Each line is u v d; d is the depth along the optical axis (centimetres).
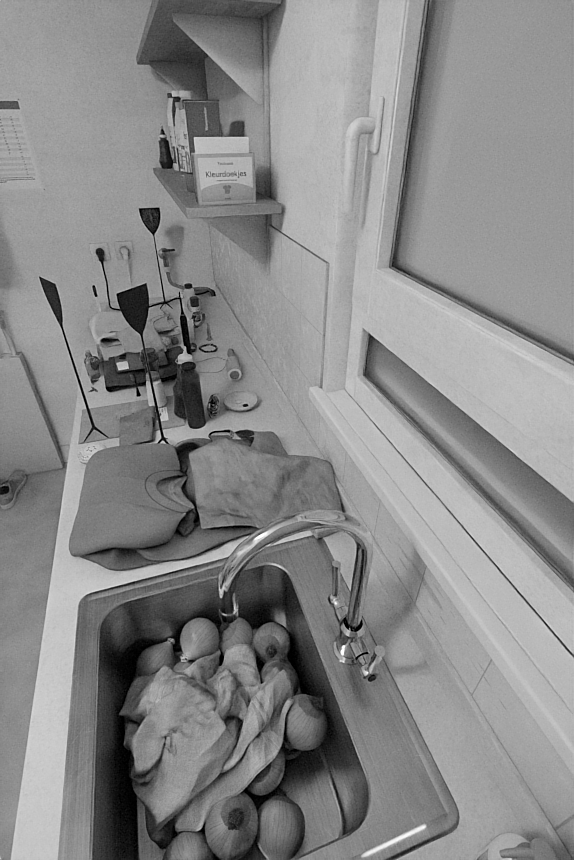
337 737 68.3
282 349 122.7
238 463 96.7
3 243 187.1
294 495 98.0
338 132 70.5
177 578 83.6
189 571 84.8
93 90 168.7
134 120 177.7
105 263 203.9
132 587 81.9
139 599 80.7
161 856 66.2
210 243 213.1
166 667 81.1
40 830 53.9
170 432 123.6
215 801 64.4
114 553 84.3
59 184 181.8
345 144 64.1
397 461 77.4
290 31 81.2
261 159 112.5
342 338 91.0
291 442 119.7
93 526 83.7
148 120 179.2
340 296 85.4
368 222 71.5
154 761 66.1
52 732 62.6
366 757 59.9
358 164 72.7
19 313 204.3
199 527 91.1
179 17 86.9
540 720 45.3
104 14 158.0
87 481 96.2
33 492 233.6
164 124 181.6
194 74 157.6
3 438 228.7
